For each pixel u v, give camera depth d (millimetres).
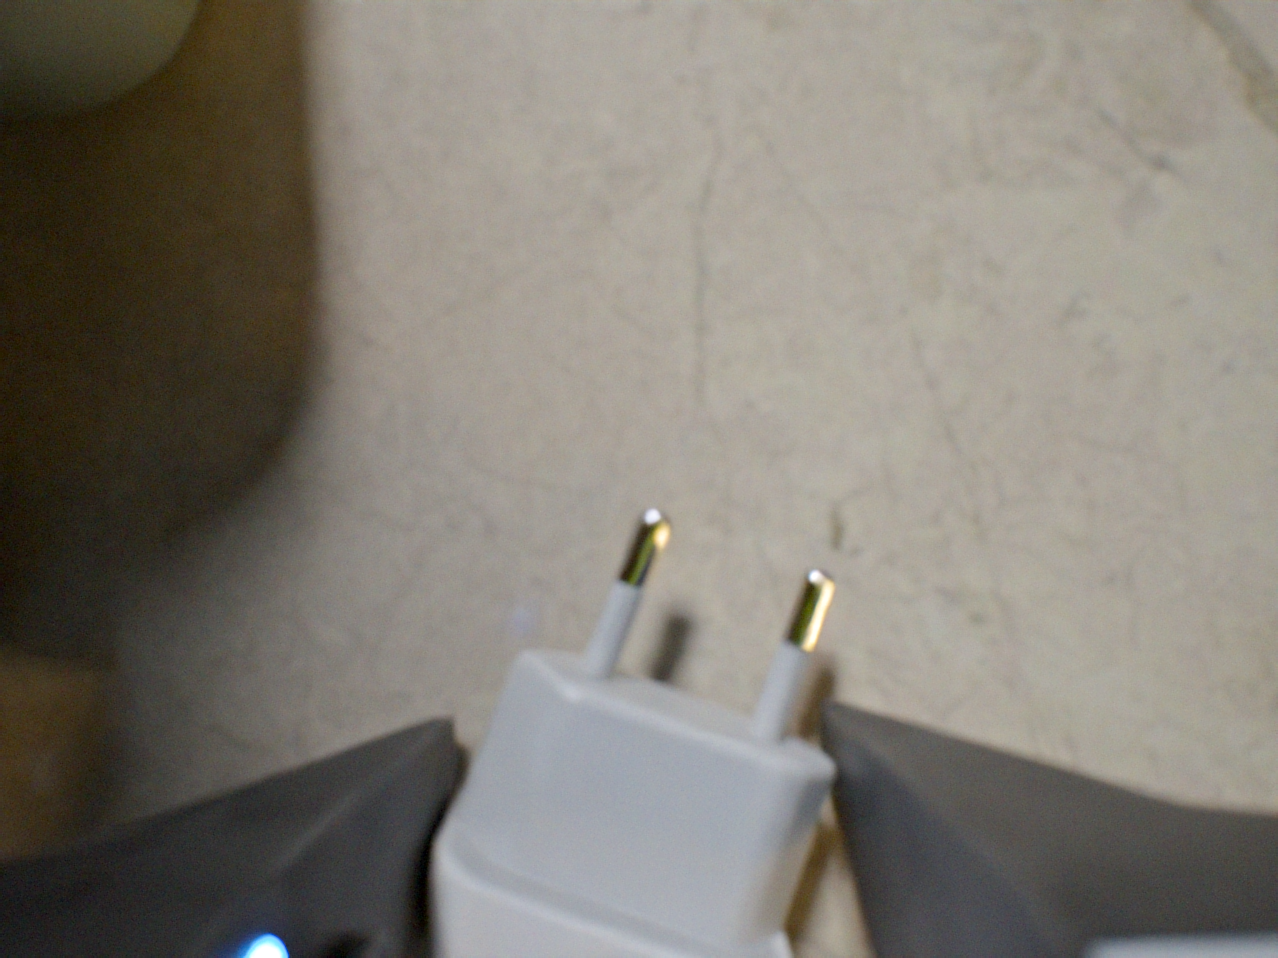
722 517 105
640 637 105
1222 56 104
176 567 104
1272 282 105
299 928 56
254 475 104
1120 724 106
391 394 104
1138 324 105
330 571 104
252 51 102
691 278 104
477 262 103
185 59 102
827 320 104
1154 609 106
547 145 103
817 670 105
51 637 104
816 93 103
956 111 103
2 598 104
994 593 105
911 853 66
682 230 104
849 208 104
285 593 104
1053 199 104
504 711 90
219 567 104
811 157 103
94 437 104
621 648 91
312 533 104
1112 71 104
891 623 105
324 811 65
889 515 105
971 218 104
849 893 106
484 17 102
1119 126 104
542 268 103
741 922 87
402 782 80
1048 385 105
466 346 104
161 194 103
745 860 86
